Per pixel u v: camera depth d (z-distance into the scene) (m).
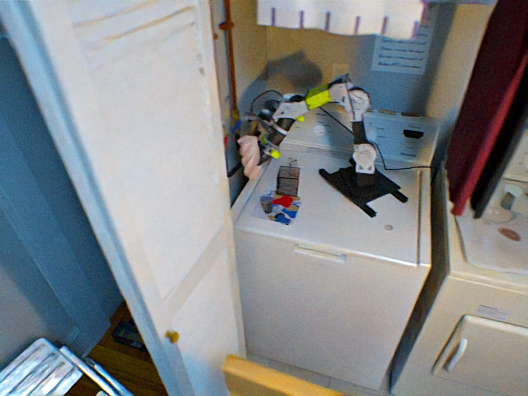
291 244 1.255
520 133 0.736
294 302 1.464
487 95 0.801
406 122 1.489
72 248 1.667
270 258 1.338
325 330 1.523
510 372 1.285
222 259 1.151
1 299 1.364
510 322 1.180
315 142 1.636
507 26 0.743
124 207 0.660
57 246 1.540
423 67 1.526
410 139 1.512
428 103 1.613
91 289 1.800
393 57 1.537
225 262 1.180
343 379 1.737
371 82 1.632
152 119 0.688
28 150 1.355
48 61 0.469
